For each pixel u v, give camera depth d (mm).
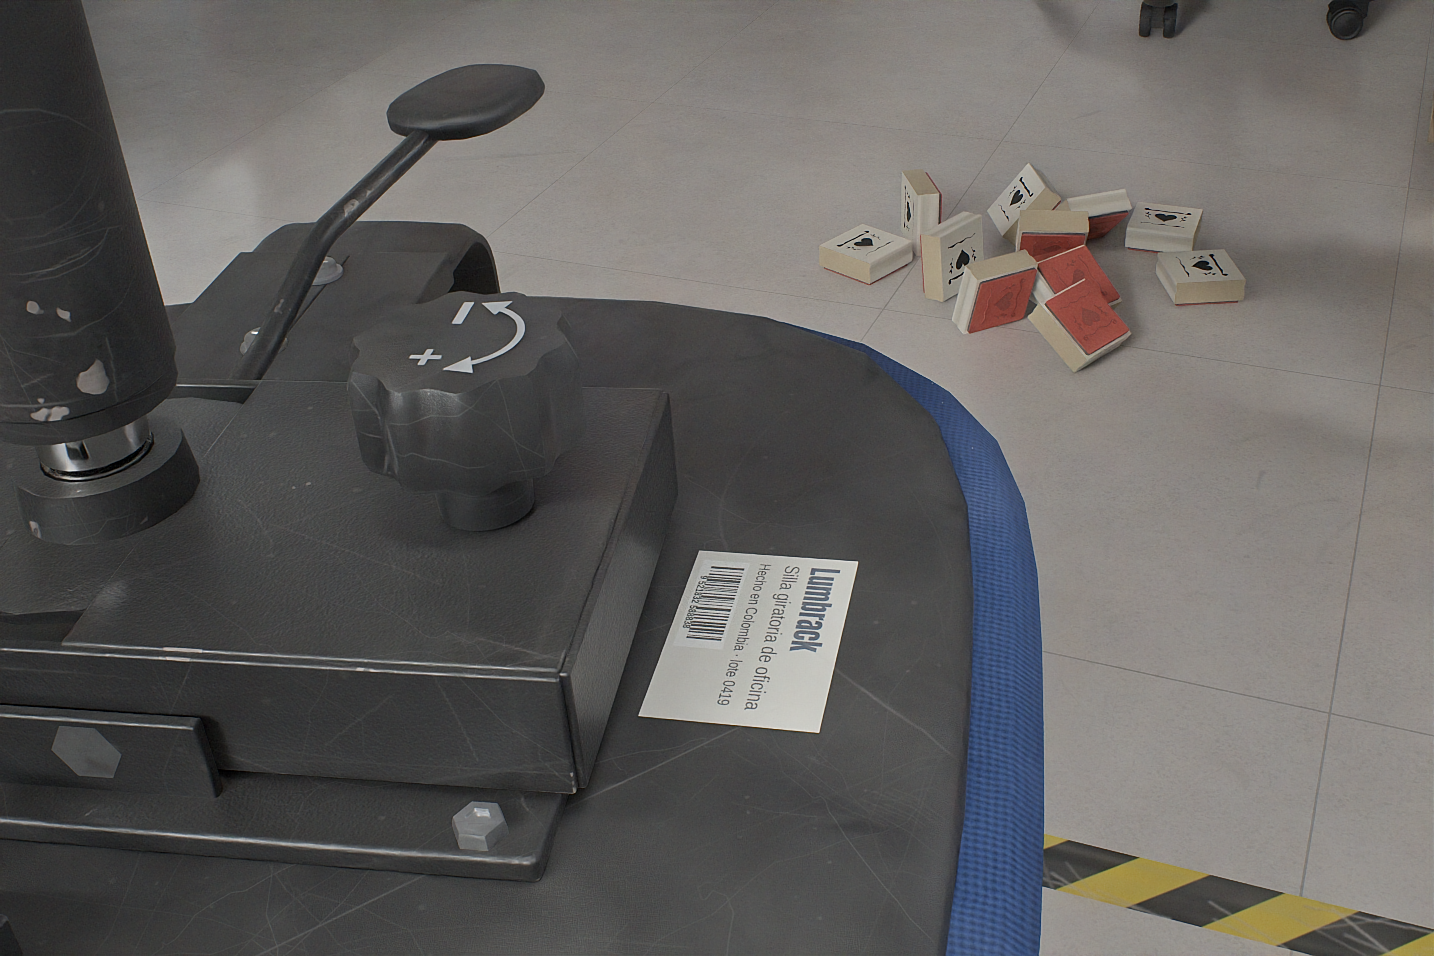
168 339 394
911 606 428
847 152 2165
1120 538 1403
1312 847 1094
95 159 359
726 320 571
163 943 347
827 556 449
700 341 559
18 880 365
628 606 401
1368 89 2287
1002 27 2579
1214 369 1640
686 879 353
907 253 1854
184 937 348
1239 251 1865
